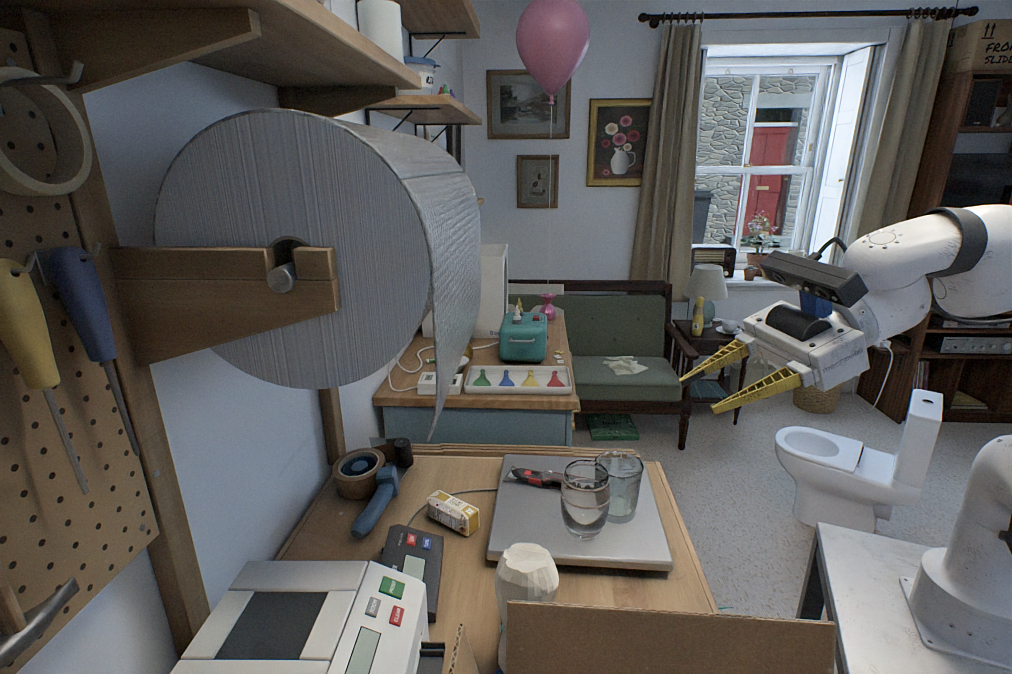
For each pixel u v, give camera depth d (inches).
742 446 113.18
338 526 37.17
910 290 21.67
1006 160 110.56
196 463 27.39
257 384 33.28
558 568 33.23
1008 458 23.75
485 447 52.45
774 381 21.65
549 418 56.03
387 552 32.02
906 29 108.54
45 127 17.38
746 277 130.83
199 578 25.95
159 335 21.21
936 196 111.51
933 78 109.62
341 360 22.15
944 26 107.16
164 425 25.00
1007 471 23.44
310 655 21.03
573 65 69.99
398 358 67.07
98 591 19.74
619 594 31.19
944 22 106.38
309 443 41.03
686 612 14.05
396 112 57.12
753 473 103.36
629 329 123.61
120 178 22.19
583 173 125.34
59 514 18.08
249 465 32.47
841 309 22.62
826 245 22.83
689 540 35.65
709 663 13.96
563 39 66.78
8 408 16.28
